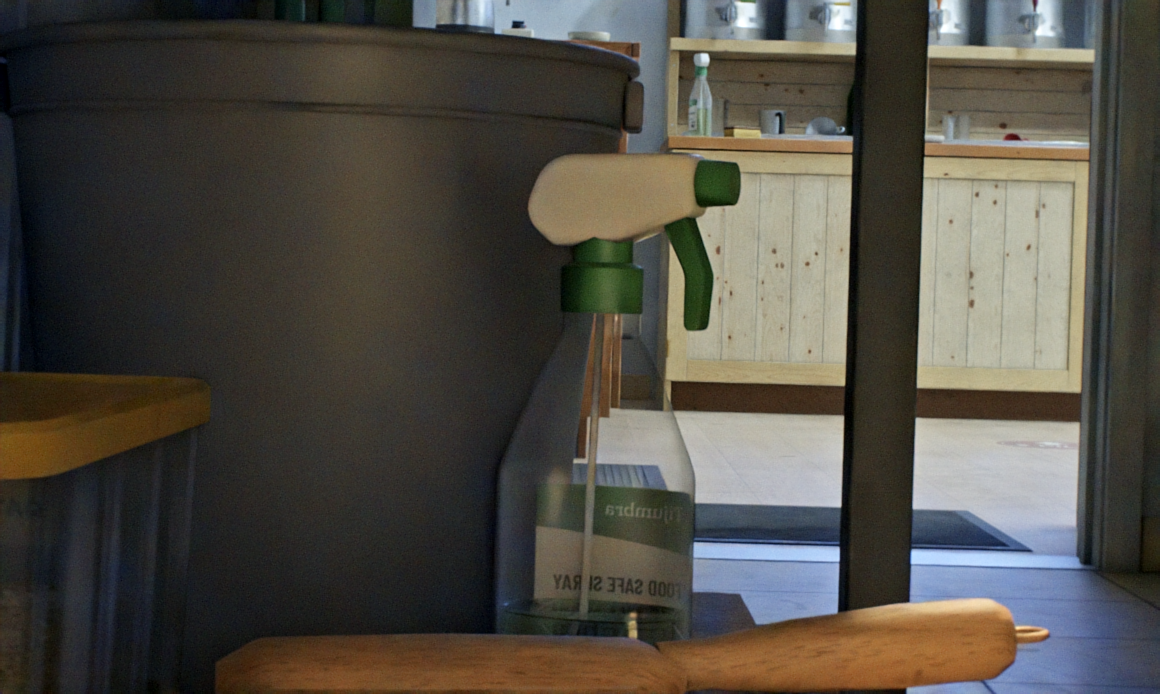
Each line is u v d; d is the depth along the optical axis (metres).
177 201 1.065
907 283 1.454
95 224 1.088
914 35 1.449
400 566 1.092
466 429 1.099
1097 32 3.593
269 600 1.082
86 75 1.080
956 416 7.097
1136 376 3.465
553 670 0.793
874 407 1.456
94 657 0.834
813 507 4.246
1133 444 3.468
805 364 7.020
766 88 7.583
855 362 1.455
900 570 1.459
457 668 0.787
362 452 1.078
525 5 7.595
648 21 7.597
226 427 1.073
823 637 0.819
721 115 7.585
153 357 1.080
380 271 1.068
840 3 7.224
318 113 1.052
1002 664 0.829
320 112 1.052
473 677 0.787
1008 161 7.004
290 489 1.075
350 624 1.088
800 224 7.015
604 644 0.809
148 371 1.082
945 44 7.303
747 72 7.581
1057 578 3.381
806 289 7.020
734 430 6.301
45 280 1.127
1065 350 7.028
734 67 7.581
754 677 0.816
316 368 1.068
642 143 7.609
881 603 1.460
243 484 1.076
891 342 1.455
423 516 1.094
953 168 7.004
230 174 1.057
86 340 1.102
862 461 1.457
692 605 1.435
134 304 1.081
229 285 1.064
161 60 1.059
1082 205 7.008
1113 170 3.470
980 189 7.013
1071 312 7.017
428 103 1.064
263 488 1.075
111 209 1.081
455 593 1.110
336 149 1.055
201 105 1.053
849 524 1.459
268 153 1.054
